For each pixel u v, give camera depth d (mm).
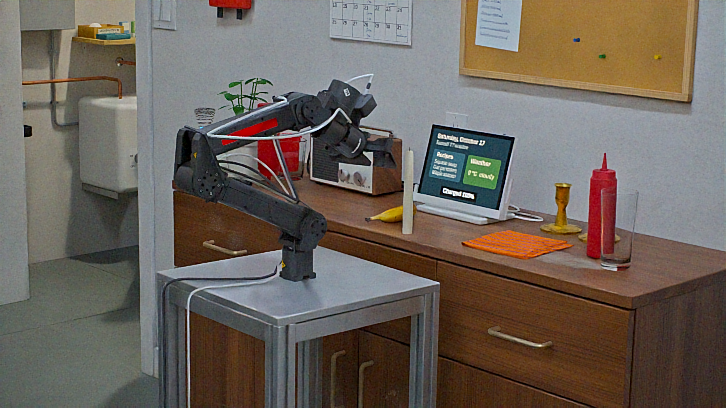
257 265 2612
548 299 2405
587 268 2454
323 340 2900
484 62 3009
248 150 3227
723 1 2550
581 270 2439
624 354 2293
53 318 4846
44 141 5586
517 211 2951
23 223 5017
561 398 2412
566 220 2759
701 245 2658
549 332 2413
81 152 5675
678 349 2406
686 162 2659
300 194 3102
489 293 2512
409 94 3221
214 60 3791
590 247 2538
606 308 2309
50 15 5389
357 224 2791
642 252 2588
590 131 2828
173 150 4004
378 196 3095
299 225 2483
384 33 3248
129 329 4730
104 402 3993
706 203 2637
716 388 2527
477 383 2566
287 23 3529
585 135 2839
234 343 3150
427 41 3152
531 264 2476
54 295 5151
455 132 2919
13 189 4963
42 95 5543
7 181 4940
